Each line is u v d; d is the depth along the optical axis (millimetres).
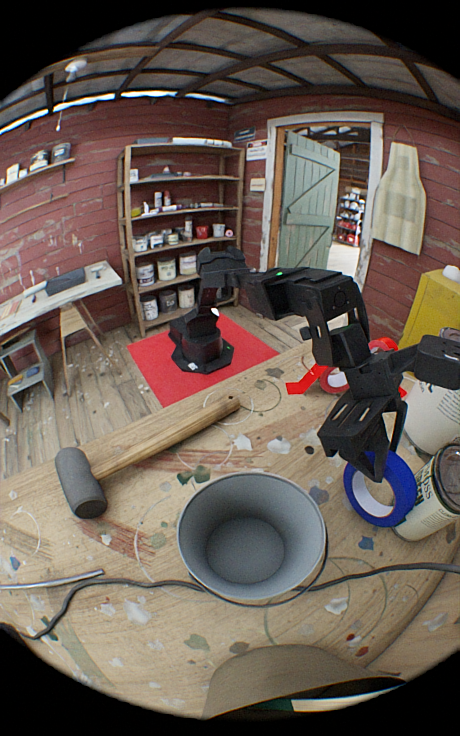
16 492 232
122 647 91
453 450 216
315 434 395
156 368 771
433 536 217
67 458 260
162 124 1314
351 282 208
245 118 1454
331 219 2323
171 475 326
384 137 790
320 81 674
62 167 1036
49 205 1207
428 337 171
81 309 1976
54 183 1106
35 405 1441
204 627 149
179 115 1319
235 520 277
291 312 257
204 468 340
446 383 141
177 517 275
